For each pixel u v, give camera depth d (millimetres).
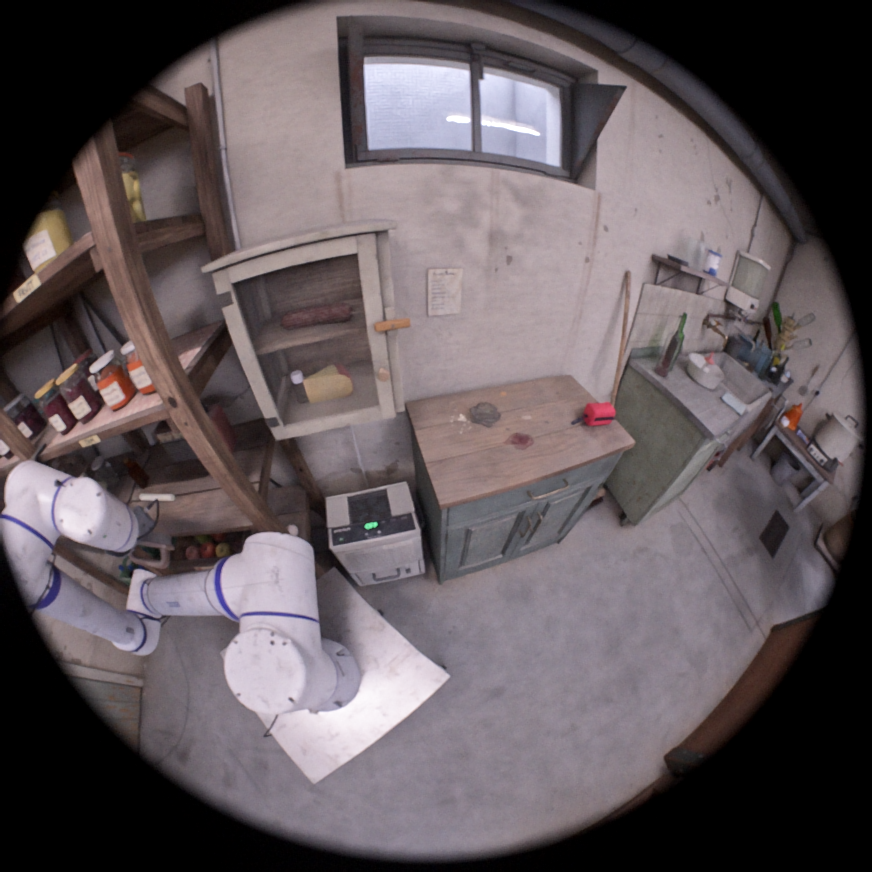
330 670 389
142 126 185
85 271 228
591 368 1186
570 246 778
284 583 427
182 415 364
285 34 192
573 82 408
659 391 1046
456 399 1025
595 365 1180
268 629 346
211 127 294
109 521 232
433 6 197
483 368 1040
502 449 841
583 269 846
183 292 568
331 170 502
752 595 793
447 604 1202
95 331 476
